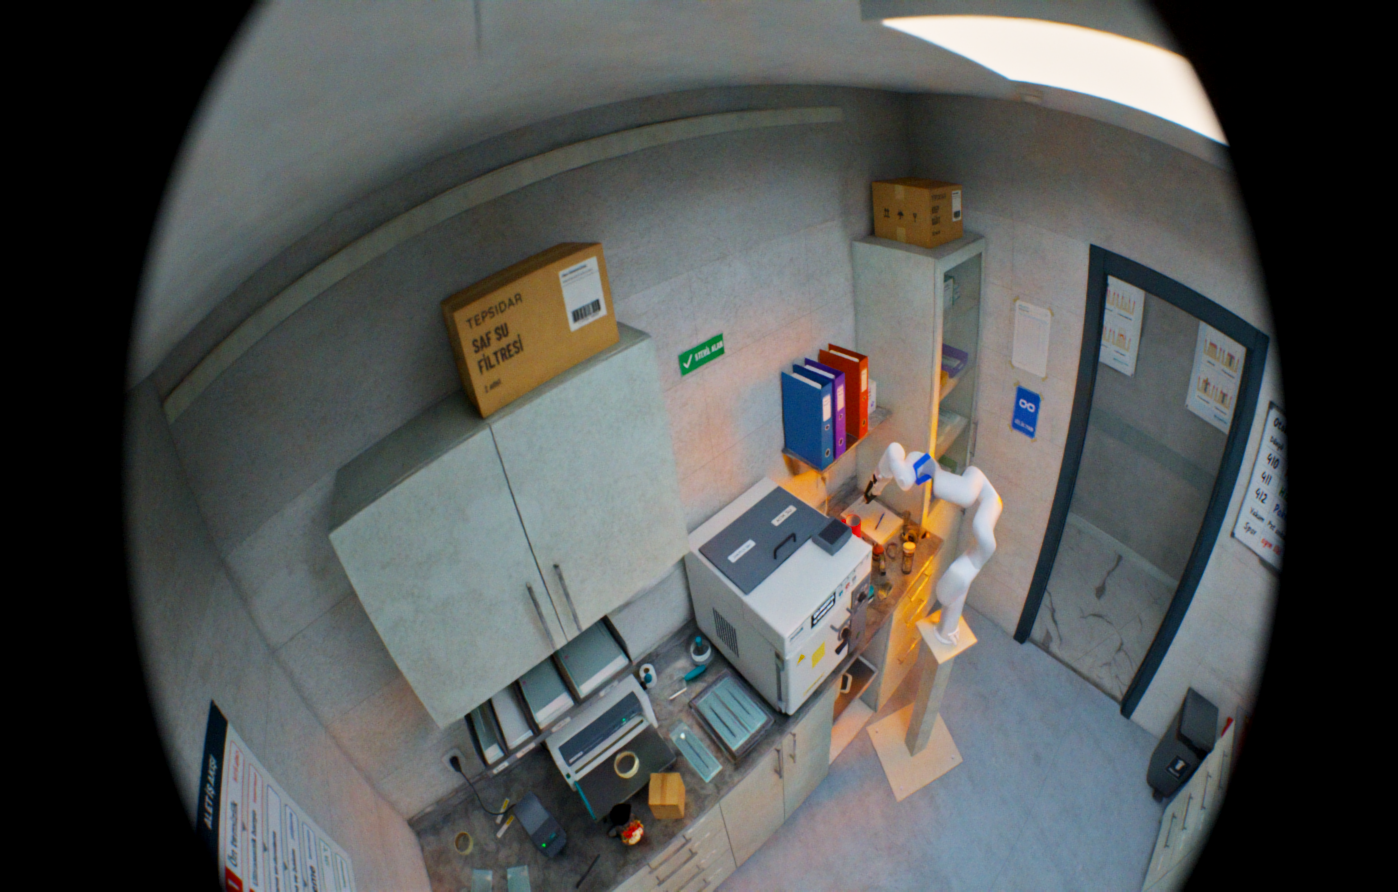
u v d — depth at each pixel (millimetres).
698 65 860
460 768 1441
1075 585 2685
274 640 917
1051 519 2118
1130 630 2220
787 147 1616
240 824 429
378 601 870
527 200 1133
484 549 1021
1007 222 1812
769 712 1695
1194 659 1327
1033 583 2335
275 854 500
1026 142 1540
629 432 1188
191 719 406
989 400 2286
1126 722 1798
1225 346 1440
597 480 1169
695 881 1696
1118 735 1773
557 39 420
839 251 1963
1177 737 1246
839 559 1608
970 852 1735
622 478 1215
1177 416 1980
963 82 1172
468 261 1085
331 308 872
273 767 670
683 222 1458
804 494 2296
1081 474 2914
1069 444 1898
